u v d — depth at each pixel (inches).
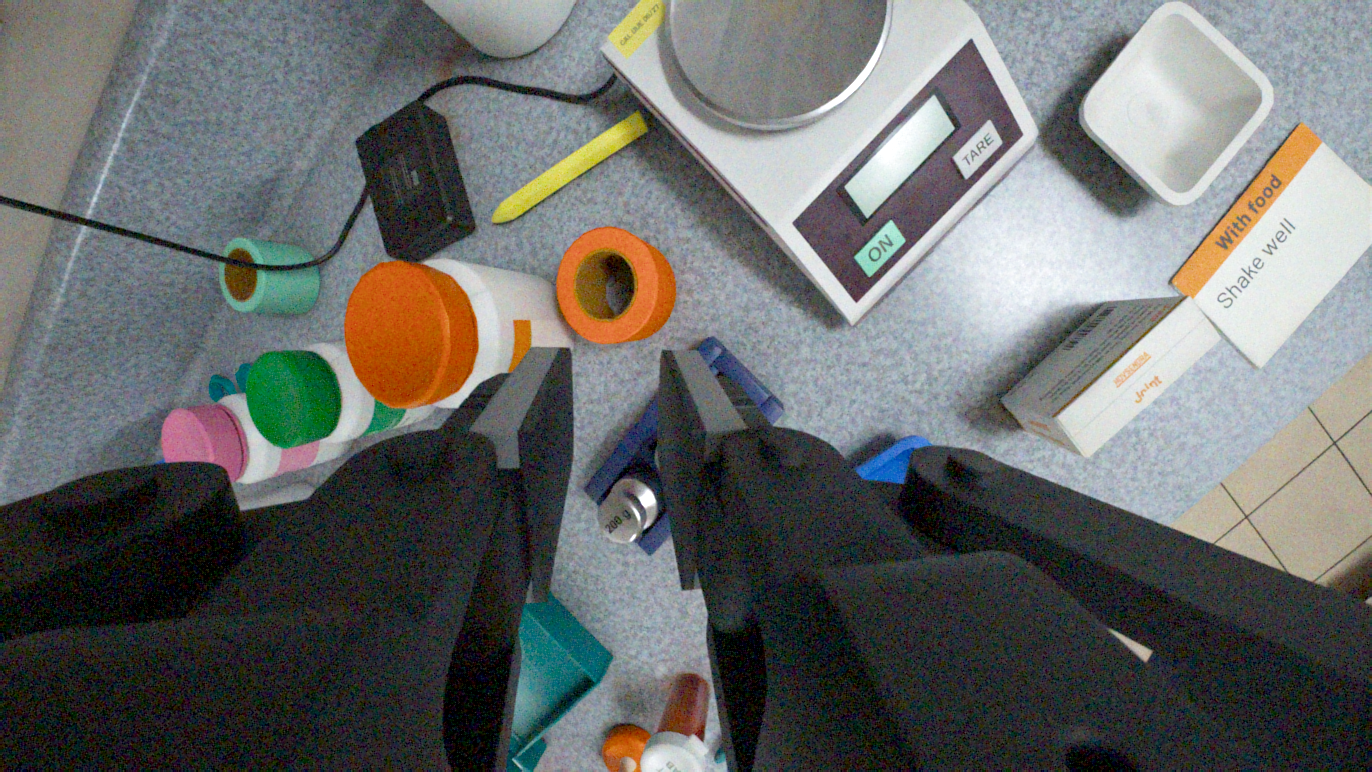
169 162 8.79
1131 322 7.22
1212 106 7.45
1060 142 8.25
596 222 10.07
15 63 6.43
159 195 9.06
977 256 8.80
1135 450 8.67
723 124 7.70
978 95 7.23
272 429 8.00
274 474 10.01
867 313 8.85
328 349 8.68
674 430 2.33
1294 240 7.58
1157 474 8.63
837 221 7.82
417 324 6.50
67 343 9.44
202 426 8.43
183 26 7.45
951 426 9.29
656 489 9.42
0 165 7.08
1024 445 9.06
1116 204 8.20
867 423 9.59
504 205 9.90
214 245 10.86
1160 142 7.83
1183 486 8.56
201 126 8.82
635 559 10.92
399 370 6.66
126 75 7.38
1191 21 6.87
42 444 10.44
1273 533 38.30
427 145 9.48
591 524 11.01
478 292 7.30
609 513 8.49
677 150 9.58
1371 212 7.23
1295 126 7.41
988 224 8.69
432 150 9.53
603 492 10.00
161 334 11.27
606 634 11.35
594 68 9.66
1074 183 8.30
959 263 8.88
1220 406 8.26
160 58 7.50
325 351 8.64
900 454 9.12
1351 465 36.37
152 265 9.92
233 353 12.63
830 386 9.63
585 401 10.63
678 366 2.64
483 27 8.64
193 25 7.55
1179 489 8.58
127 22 7.22
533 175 10.20
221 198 10.21
